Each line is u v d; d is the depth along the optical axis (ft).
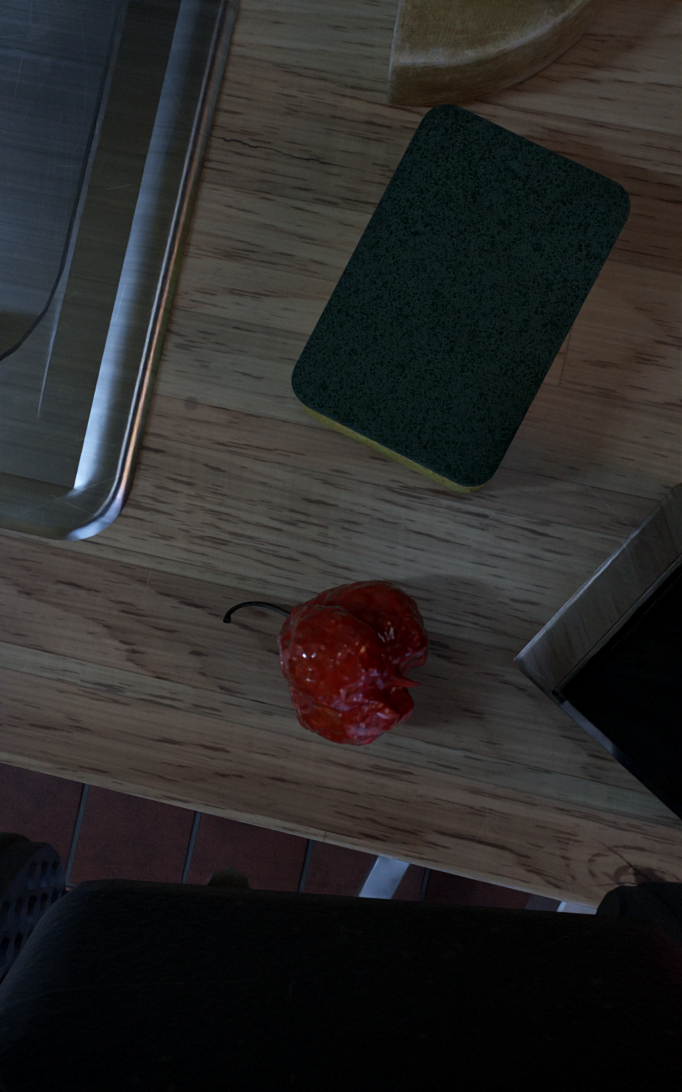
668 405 0.929
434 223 0.844
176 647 0.962
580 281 0.833
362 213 0.955
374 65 0.956
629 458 0.931
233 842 3.962
